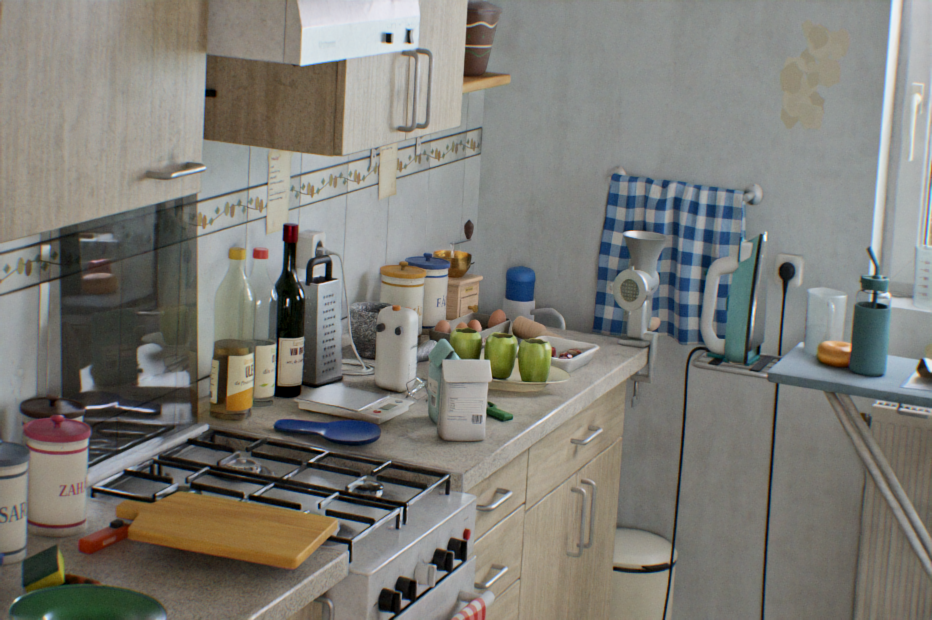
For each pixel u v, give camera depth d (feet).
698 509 17.855
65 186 9.797
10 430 11.518
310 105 12.794
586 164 17.826
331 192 15.249
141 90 10.372
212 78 13.011
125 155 10.294
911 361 16.374
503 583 14.108
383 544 11.618
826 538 17.482
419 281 15.851
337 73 12.724
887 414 16.873
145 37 10.352
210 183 13.452
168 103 10.647
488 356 14.920
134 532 10.723
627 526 18.106
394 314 14.388
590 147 17.794
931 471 16.801
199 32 10.876
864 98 16.907
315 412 13.809
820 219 17.162
